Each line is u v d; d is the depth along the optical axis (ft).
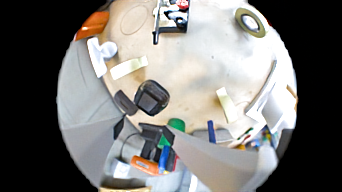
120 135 0.774
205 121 0.627
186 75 0.403
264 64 0.198
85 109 0.322
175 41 0.293
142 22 0.220
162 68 0.400
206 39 0.258
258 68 0.240
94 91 0.450
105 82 0.554
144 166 0.459
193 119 0.634
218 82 0.388
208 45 0.276
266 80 0.249
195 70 0.375
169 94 0.509
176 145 0.179
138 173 0.813
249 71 0.282
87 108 0.350
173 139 0.195
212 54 0.300
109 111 0.663
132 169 0.734
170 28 0.224
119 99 0.548
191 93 0.472
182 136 0.178
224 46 0.254
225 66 0.320
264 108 0.307
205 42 0.270
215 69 0.346
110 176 0.327
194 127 0.715
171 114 0.641
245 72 0.297
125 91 0.573
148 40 0.299
